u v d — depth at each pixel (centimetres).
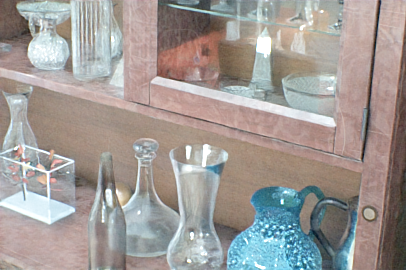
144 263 201.6
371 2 146.3
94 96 191.8
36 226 217.9
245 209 216.0
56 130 247.9
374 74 150.6
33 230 215.8
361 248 162.5
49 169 221.2
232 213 218.8
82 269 198.2
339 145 157.9
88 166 244.5
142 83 181.3
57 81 198.1
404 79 150.9
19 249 206.3
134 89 183.1
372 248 161.1
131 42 179.9
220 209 220.7
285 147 166.0
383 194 156.4
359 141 155.3
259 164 209.4
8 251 205.3
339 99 155.2
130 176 236.0
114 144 236.0
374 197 157.7
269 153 206.8
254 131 168.1
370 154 155.6
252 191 213.0
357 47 150.2
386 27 146.8
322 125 158.8
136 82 182.2
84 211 226.8
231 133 172.6
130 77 182.8
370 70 150.4
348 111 154.8
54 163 220.8
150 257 204.4
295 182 204.8
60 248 207.3
